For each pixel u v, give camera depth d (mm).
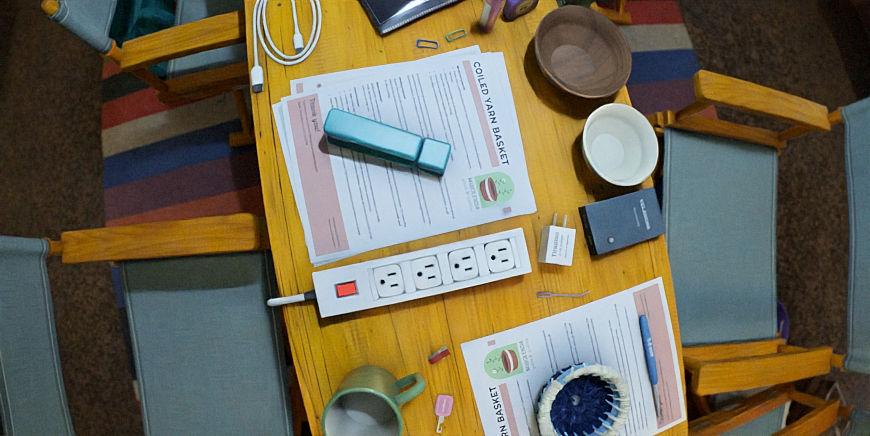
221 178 1268
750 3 1370
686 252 834
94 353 1203
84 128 1282
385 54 520
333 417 421
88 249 598
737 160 841
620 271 496
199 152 1276
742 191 844
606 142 507
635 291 492
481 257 462
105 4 576
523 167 506
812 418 577
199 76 812
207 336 805
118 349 1207
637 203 481
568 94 485
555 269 495
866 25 1356
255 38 515
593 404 465
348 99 512
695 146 840
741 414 750
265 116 510
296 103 511
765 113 643
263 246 779
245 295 806
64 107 1291
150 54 633
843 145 1315
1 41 1326
